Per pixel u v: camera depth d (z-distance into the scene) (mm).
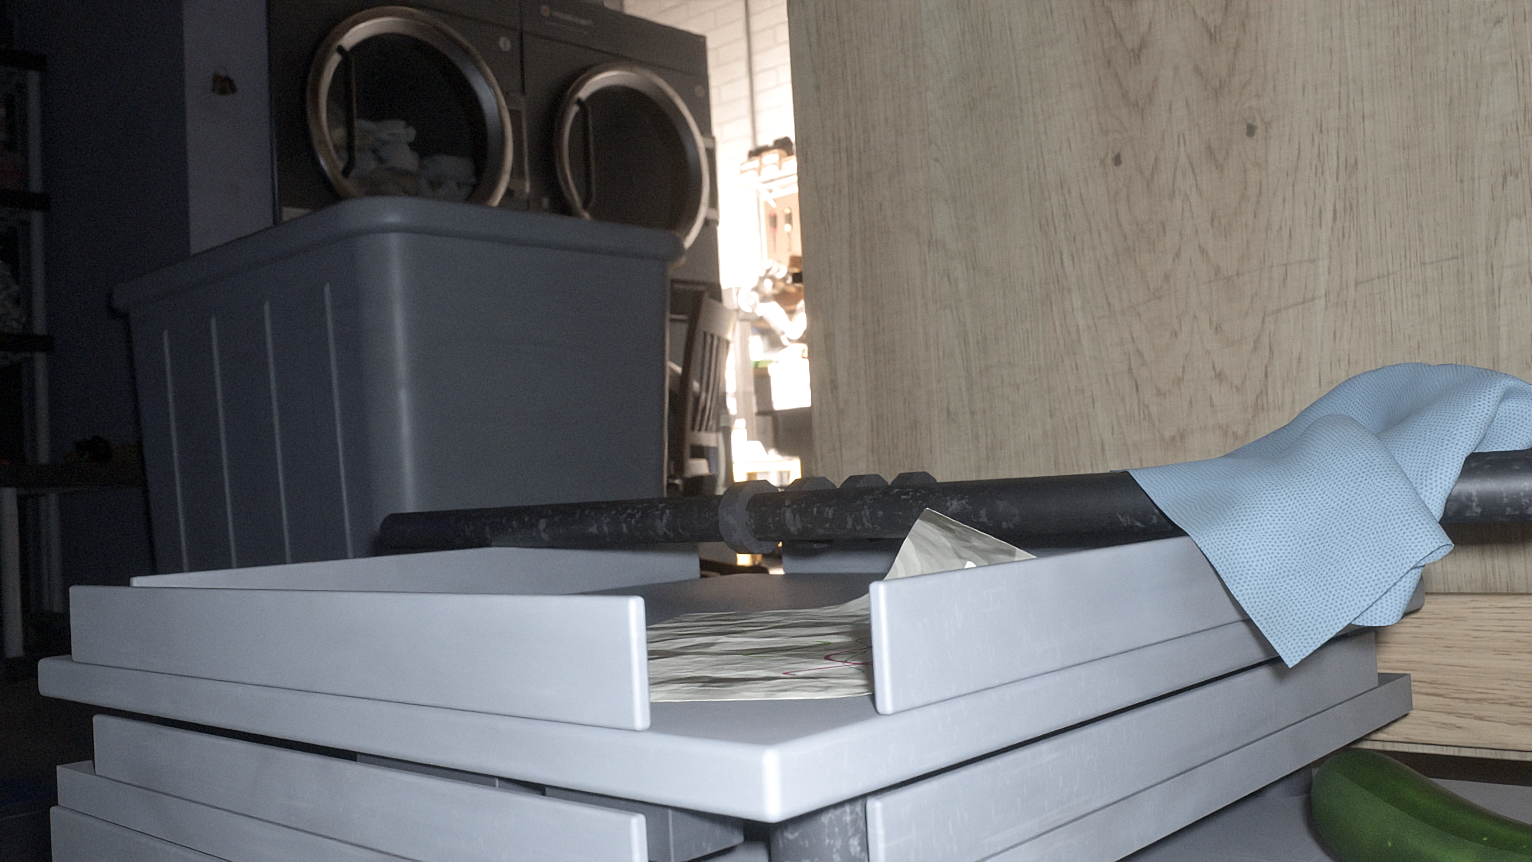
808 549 1029
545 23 4438
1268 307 890
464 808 444
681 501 776
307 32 3795
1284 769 602
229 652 545
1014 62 1020
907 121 1088
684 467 3872
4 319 4027
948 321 1063
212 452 2004
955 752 403
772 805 345
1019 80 1017
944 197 1064
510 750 418
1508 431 511
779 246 6733
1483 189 800
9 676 3097
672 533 776
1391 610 493
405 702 459
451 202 1738
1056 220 997
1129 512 581
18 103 4363
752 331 6892
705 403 3995
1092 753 480
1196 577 528
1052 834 457
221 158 3583
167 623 585
